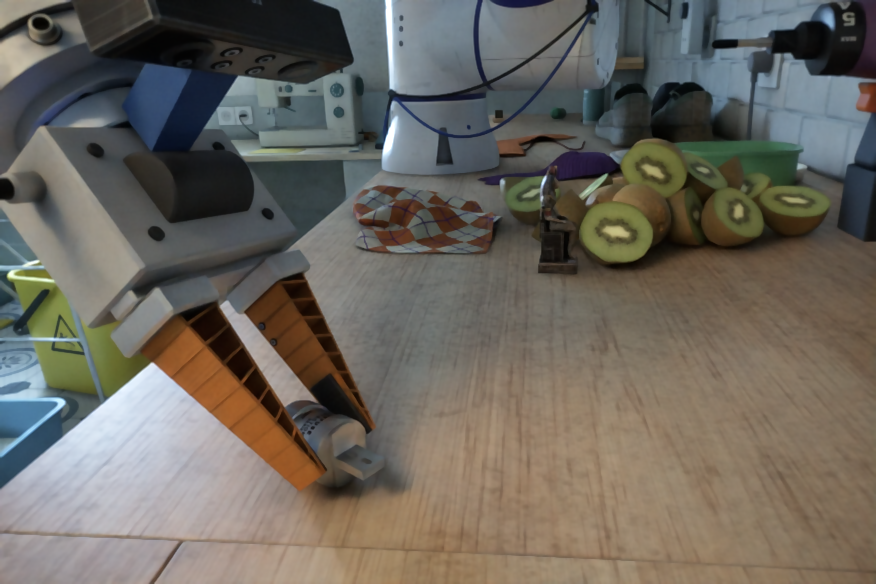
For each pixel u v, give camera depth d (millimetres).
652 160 601
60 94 262
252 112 3164
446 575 230
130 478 291
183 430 328
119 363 2280
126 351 250
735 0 1305
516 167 1099
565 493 271
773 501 262
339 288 530
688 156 645
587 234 552
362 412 300
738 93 1284
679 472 282
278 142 2790
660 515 256
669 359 387
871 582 221
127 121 273
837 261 555
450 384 366
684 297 485
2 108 256
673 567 230
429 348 413
